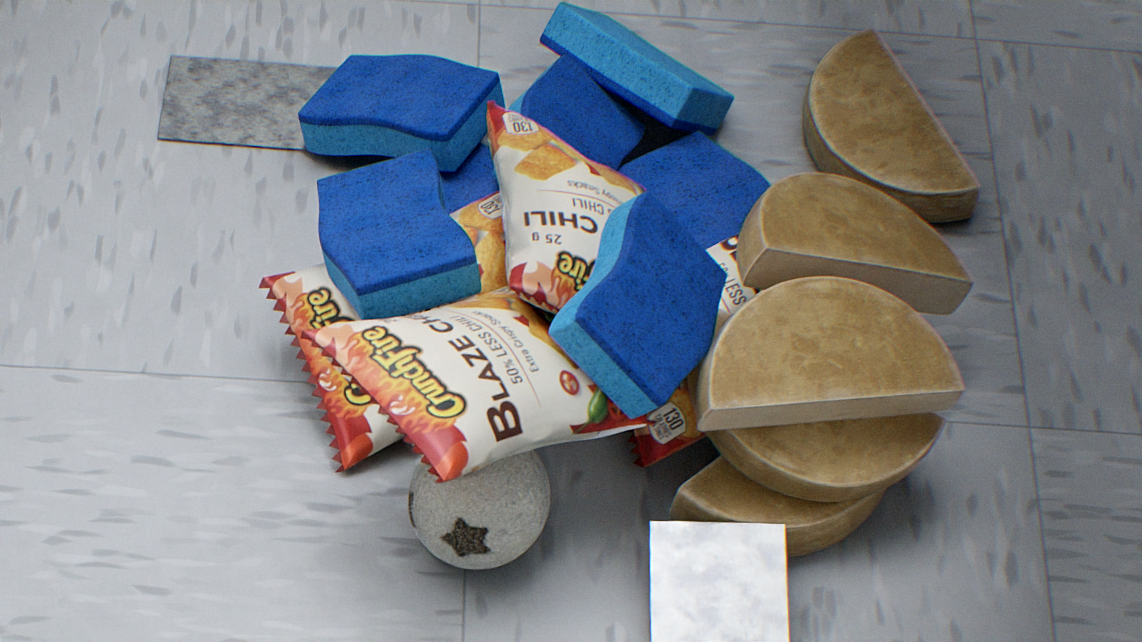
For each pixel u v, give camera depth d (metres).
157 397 1.515
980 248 1.588
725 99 1.619
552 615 1.433
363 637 1.424
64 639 1.421
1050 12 1.709
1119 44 1.693
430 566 1.450
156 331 1.543
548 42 1.619
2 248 1.579
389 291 1.441
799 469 1.422
